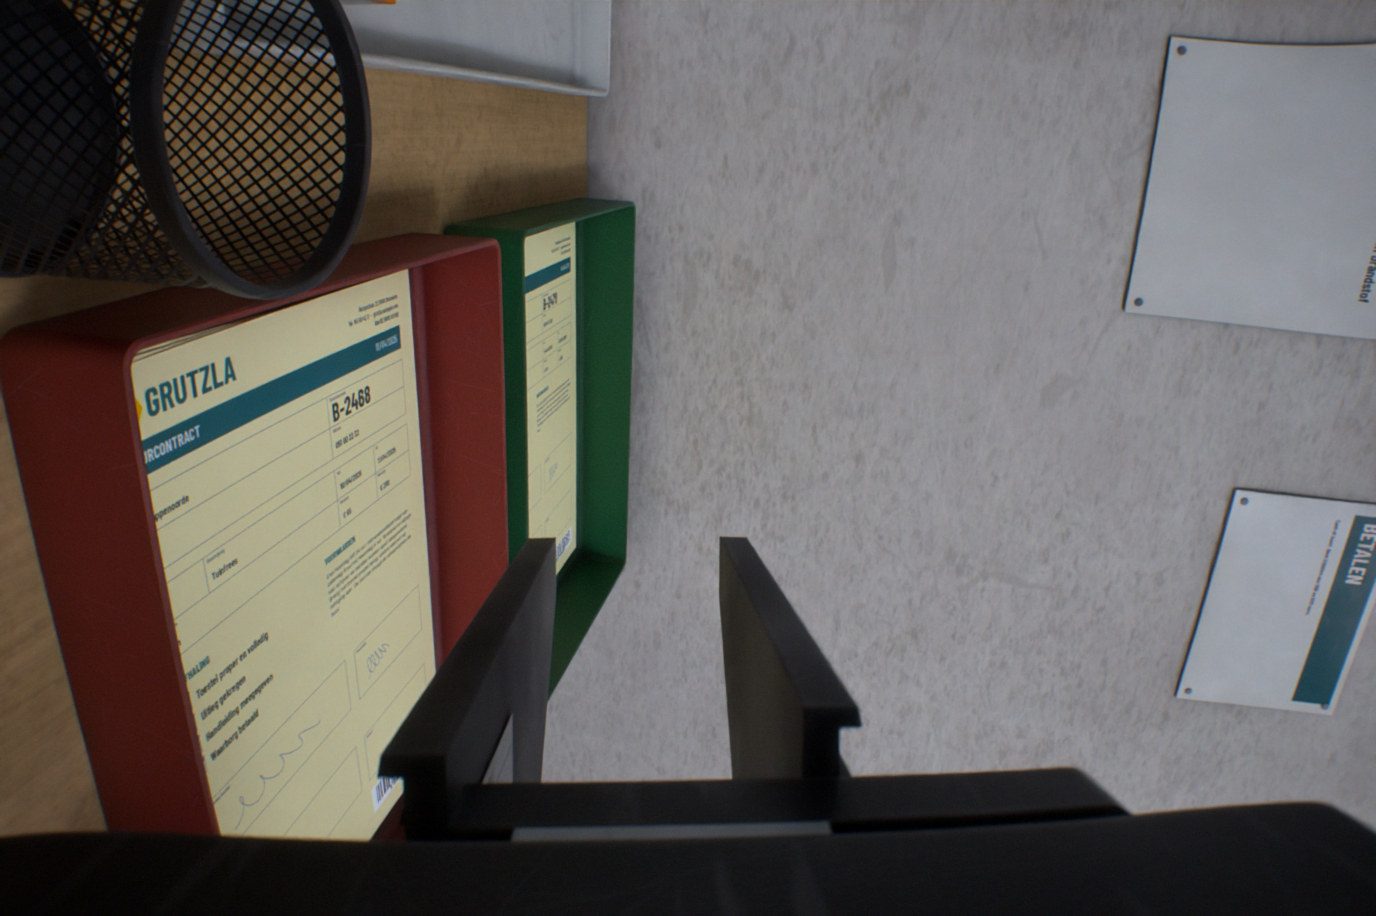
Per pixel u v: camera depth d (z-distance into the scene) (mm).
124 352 220
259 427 343
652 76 709
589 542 816
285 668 376
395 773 60
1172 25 620
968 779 68
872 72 675
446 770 60
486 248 449
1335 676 745
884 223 708
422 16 435
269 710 367
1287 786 792
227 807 342
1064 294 698
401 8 414
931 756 859
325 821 419
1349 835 51
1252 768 794
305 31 345
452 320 466
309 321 368
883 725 858
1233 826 52
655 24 696
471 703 70
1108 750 818
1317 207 633
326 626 406
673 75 705
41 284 242
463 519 505
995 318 714
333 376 390
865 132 690
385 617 461
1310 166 626
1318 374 674
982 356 726
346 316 395
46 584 252
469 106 506
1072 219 679
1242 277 661
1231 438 705
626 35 703
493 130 542
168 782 267
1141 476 731
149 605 243
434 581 520
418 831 60
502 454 486
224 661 335
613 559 816
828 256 726
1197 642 762
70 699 267
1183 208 655
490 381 473
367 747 456
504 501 495
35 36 166
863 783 68
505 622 92
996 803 64
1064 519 756
